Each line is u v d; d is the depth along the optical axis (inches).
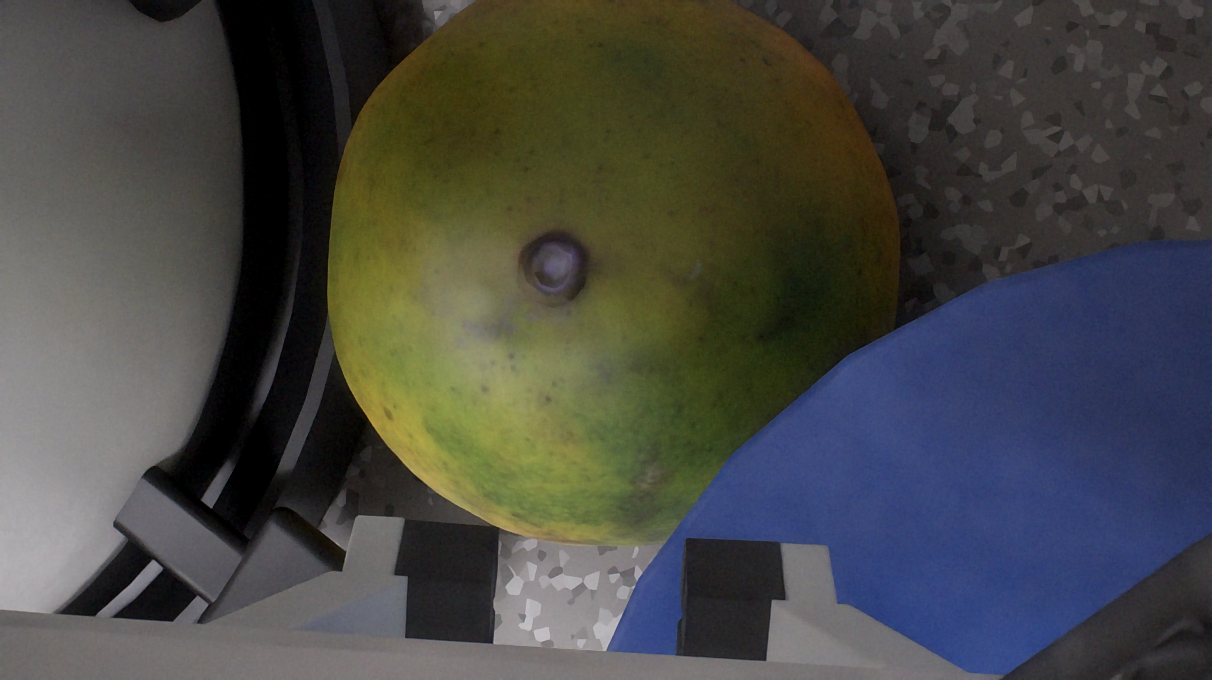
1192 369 12.33
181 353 15.79
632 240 14.30
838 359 14.77
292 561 15.66
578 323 14.32
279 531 15.70
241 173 16.20
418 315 14.63
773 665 9.39
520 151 14.44
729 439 14.58
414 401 14.92
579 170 14.37
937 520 12.64
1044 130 16.15
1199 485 12.28
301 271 16.77
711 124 14.45
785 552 11.16
